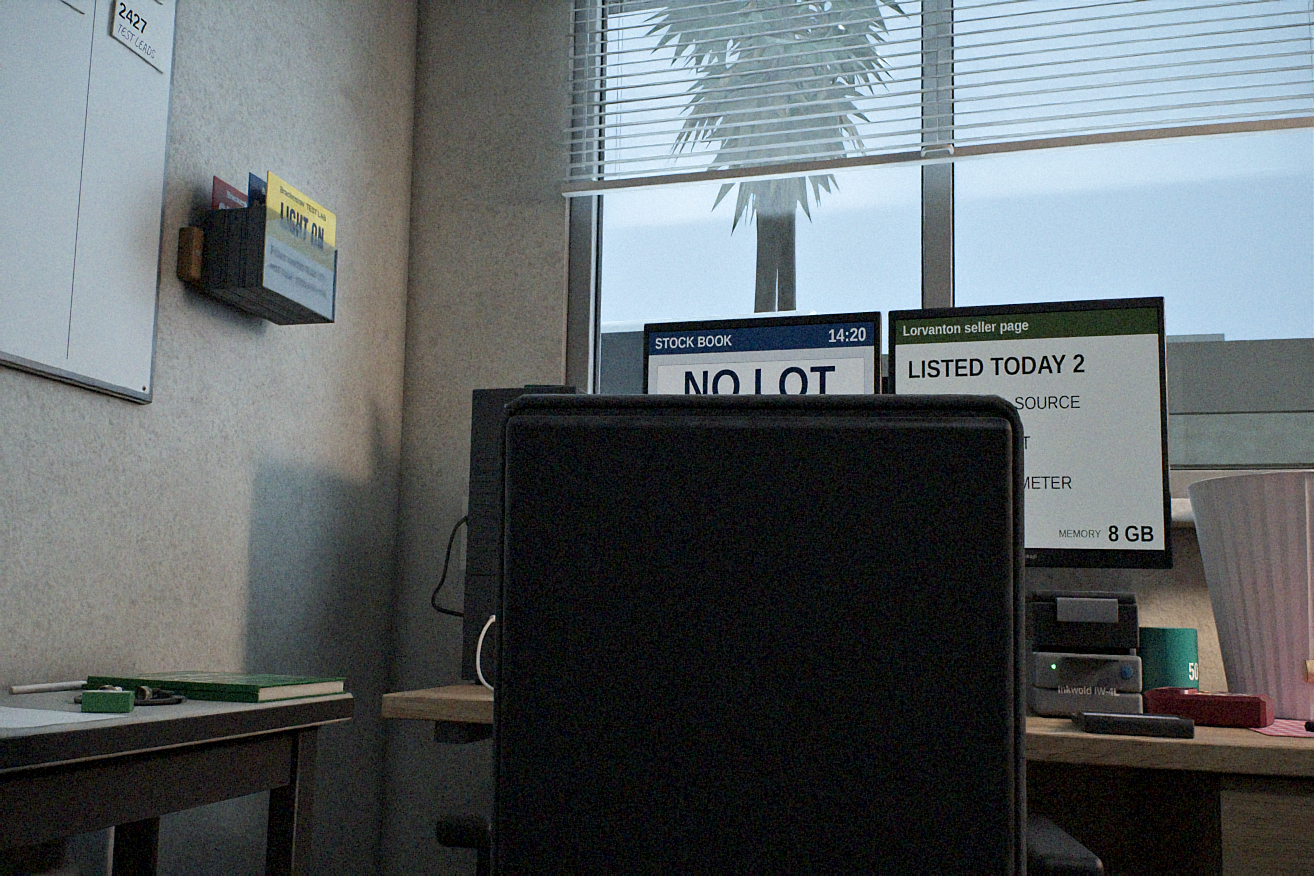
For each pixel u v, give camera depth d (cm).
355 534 203.4
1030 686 145.8
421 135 226.4
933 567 81.4
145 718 103.9
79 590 139.4
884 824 81.3
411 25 227.0
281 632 181.0
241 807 170.8
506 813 85.4
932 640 81.2
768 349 177.3
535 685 85.4
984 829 80.2
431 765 210.9
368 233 209.1
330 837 194.9
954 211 199.2
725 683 83.3
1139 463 159.9
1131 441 160.5
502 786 85.7
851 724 81.8
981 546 80.9
